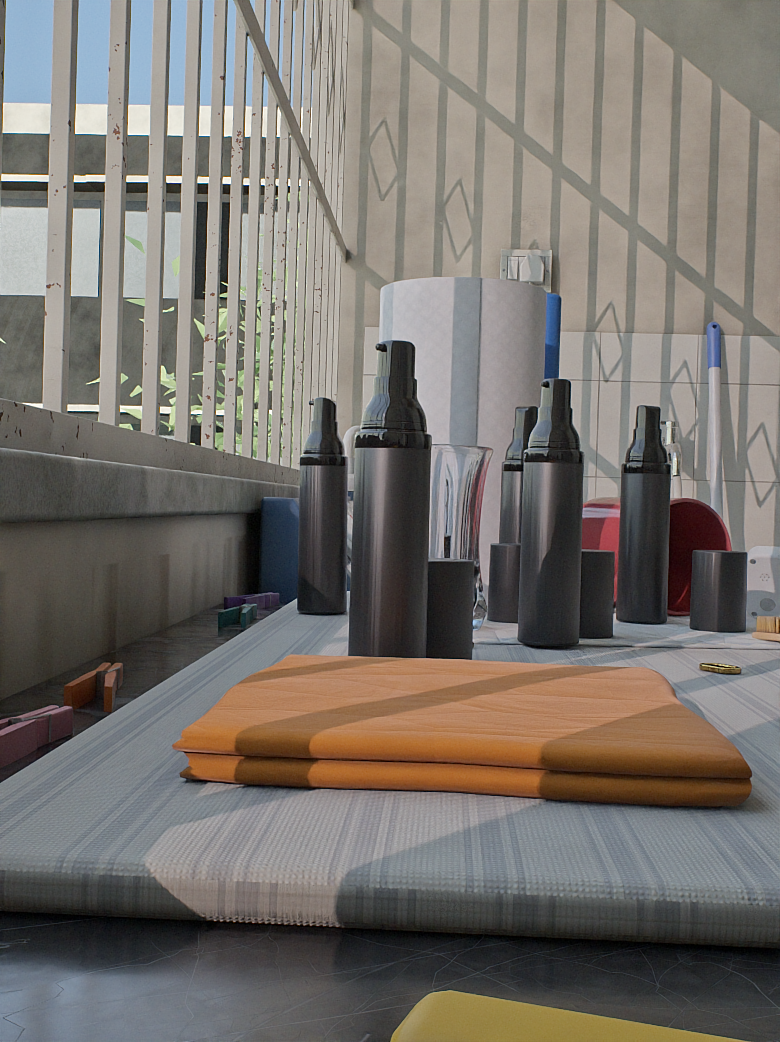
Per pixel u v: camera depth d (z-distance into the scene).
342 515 0.760
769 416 2.445
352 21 2.487
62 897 0.235
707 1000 0.206
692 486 2.454
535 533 0.611
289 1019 0.194
